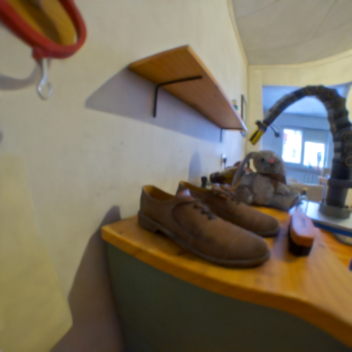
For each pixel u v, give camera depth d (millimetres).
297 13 1125
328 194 611
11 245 130
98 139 326
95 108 305
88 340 325
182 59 303
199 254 249
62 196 273
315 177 3699
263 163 525
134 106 398
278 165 512
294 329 154
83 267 321
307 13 1128
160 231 343
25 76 179
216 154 1057
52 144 243
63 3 169
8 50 163
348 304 138
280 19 1170
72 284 293
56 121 241
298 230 250
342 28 1253
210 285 208
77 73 250
